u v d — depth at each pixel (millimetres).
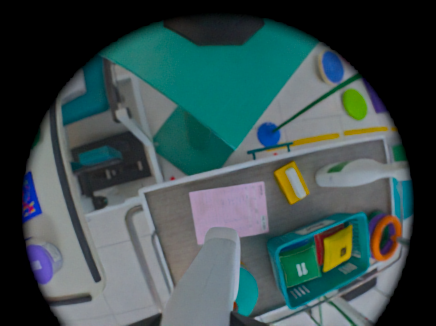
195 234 467
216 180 458
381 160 528
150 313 1363
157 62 269
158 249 445
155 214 446
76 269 300
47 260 246
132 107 1172
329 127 1396
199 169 1277
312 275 460
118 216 1246
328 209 515
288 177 462
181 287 83
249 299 424
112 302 1309
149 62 267
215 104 292
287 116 1334
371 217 520
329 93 659
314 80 1331
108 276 1282
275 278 501
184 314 66
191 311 67
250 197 475
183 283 87
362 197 530
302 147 1380
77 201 293
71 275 300
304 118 1356
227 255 123
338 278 474
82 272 303
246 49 286
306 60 1301
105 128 1162
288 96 1317
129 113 682
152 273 1328
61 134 274
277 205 490
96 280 296
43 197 277
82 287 305
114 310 1318
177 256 467
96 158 714
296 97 1327
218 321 66
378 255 482
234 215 475
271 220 492
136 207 456
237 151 1312
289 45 295
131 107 1171
